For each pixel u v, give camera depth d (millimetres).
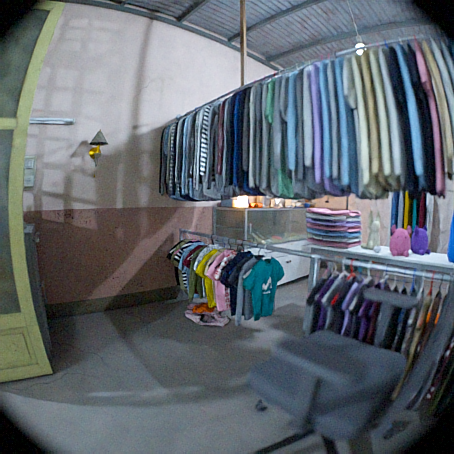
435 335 512
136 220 2331
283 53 2994
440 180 756
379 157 945
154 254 2477
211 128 1737
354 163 1065
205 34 2514
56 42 1536
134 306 2353
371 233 1592
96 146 2009
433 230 2509
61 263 1891
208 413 1034
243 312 1736
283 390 667
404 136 914
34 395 867
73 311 1964
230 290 1828
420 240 1358
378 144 939
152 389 1190
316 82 1085
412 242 1414
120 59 1996
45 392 928
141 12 1964
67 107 1773
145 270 2425
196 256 2056
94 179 2036
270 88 1302
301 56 3073
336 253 1702
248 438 856
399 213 2423
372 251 1543
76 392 1019
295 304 2509
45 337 1231
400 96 775
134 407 1015
